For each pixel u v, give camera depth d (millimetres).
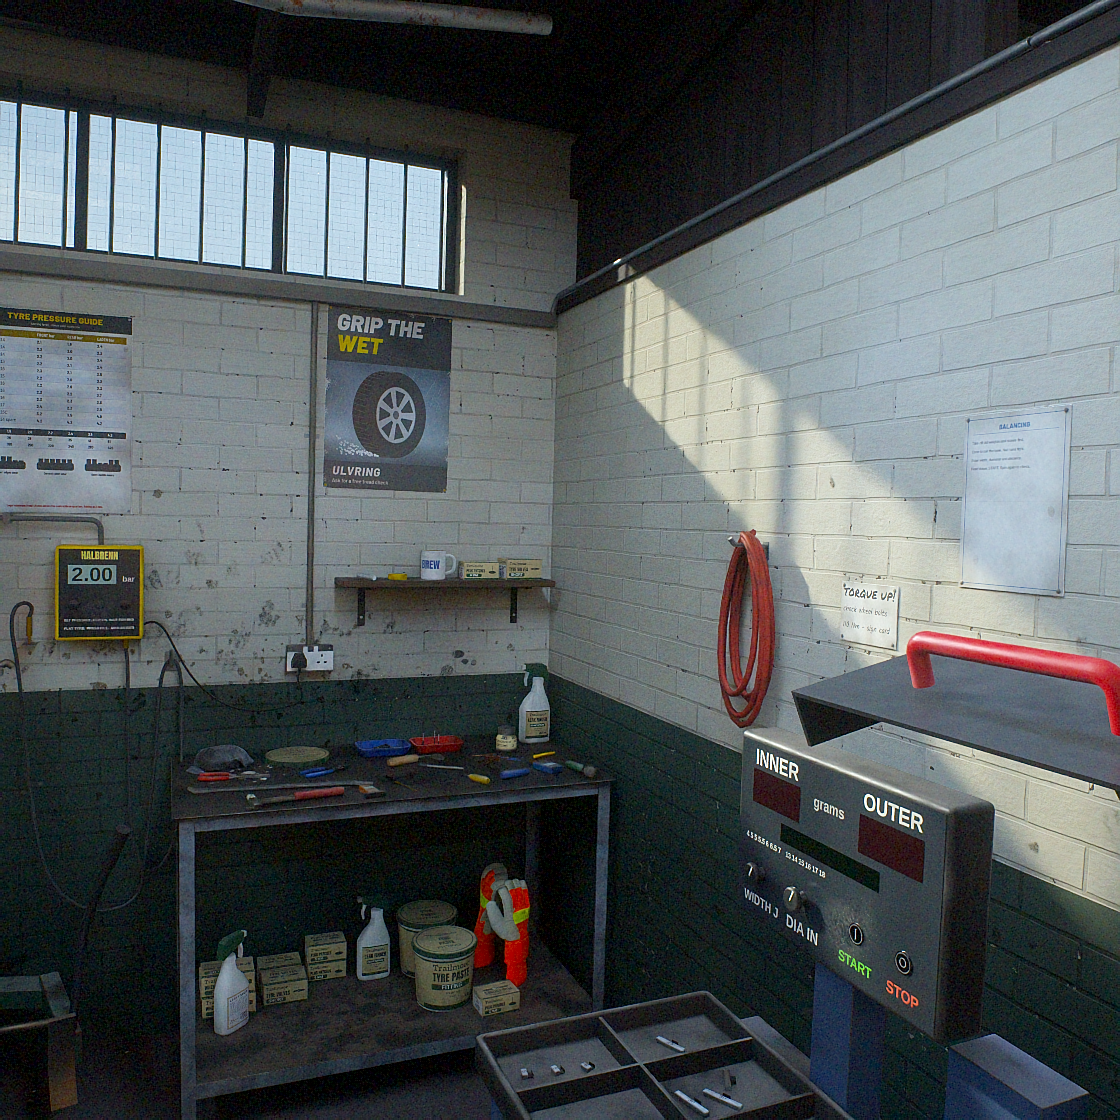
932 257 1674
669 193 2704
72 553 2673
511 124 3210
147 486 2820
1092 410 1376
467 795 2609
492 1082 1273
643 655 2689
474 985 2935
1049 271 1445
